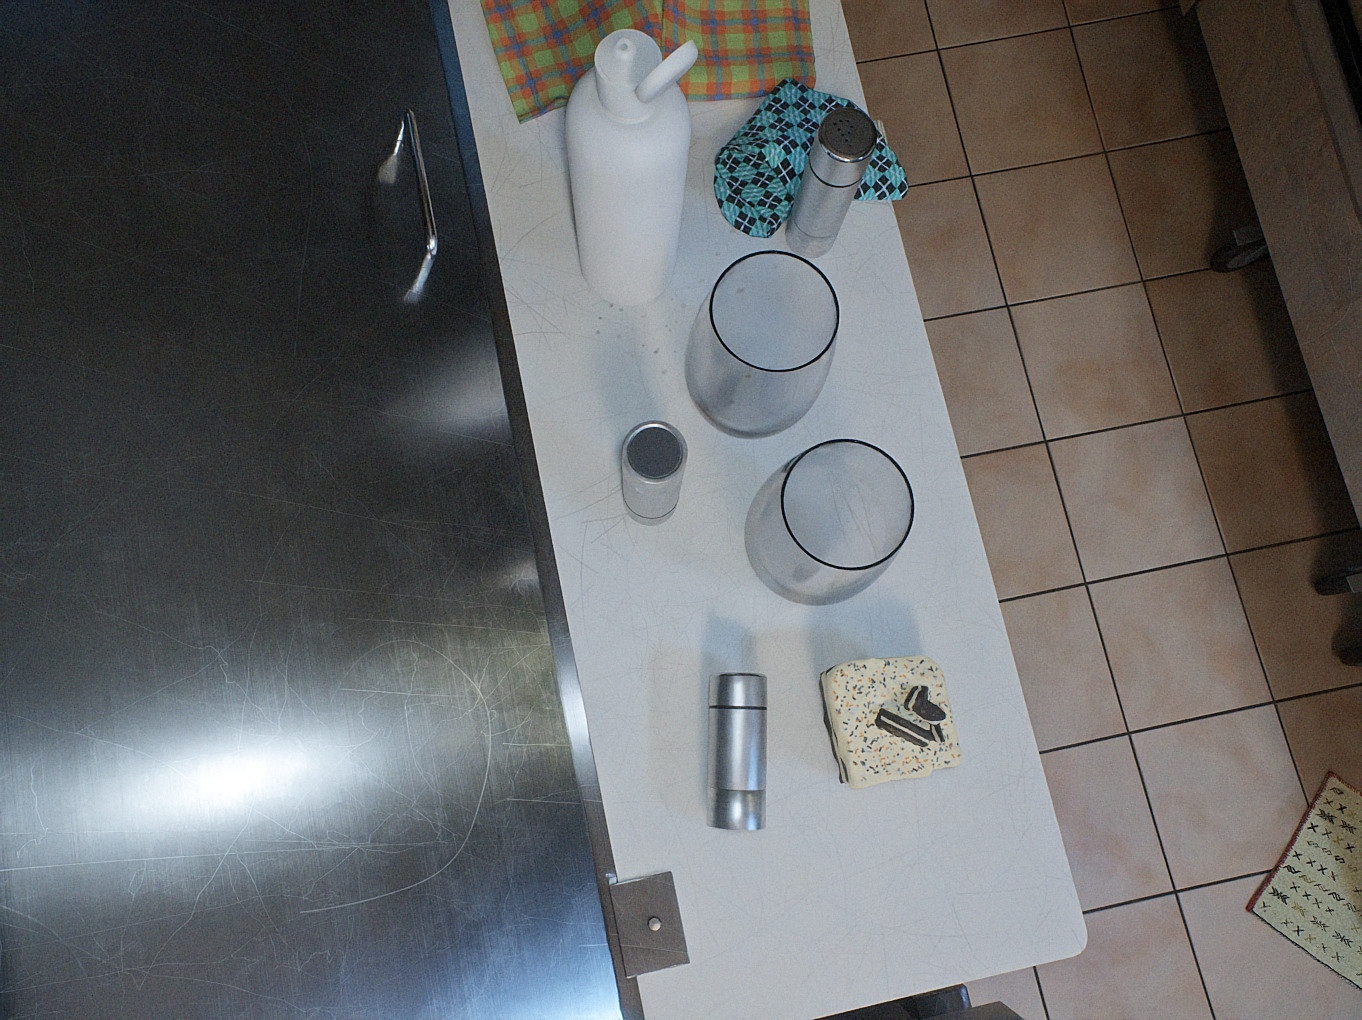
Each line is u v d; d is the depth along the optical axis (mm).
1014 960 491
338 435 458
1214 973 1393
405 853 427
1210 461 1534
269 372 445
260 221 462
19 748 352
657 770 497
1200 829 1428
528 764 475
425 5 561
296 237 472
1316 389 1348
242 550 417
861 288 553
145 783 372
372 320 486
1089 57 1650
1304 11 1240
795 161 533
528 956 450
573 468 523
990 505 1498
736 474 528
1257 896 1410
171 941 365
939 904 494
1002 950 492
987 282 1566
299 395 452
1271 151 1353
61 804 355
